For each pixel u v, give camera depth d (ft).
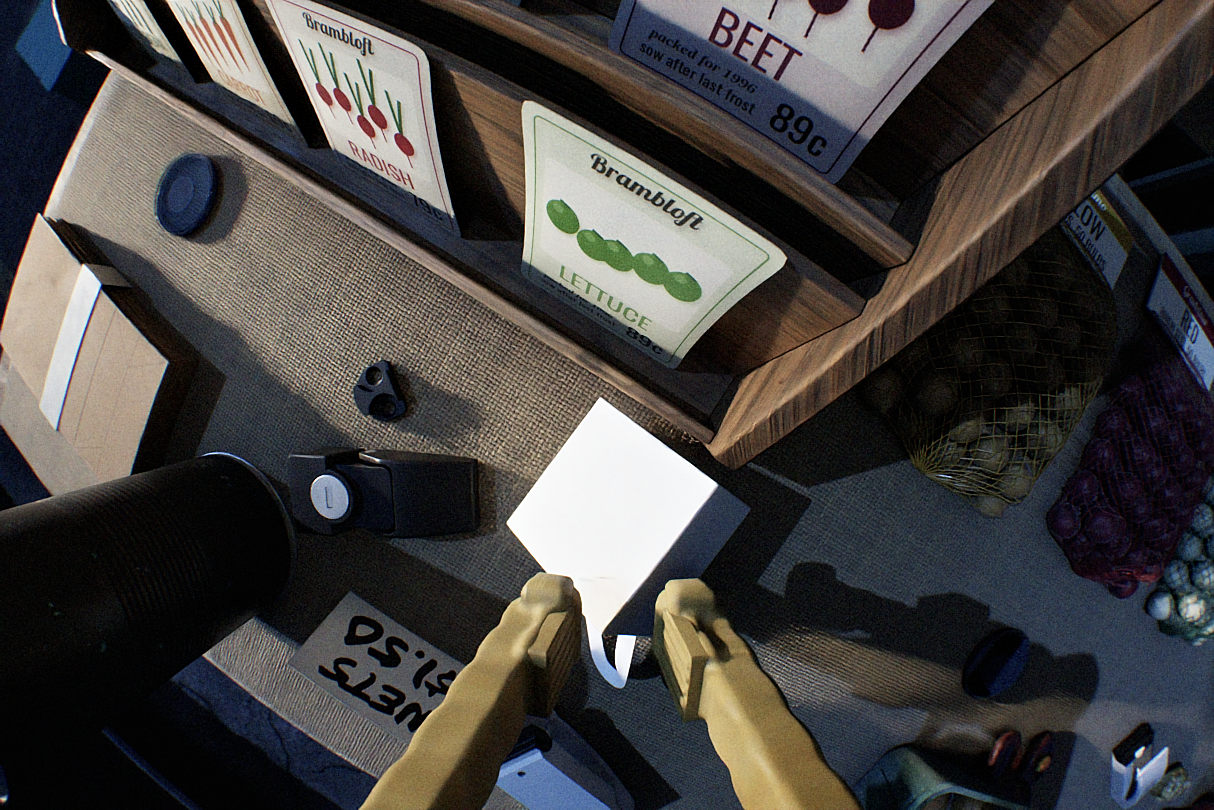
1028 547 0.863
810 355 0.513
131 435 0.756
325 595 0.867
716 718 0.402
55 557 0.382
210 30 0.514
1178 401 0.697
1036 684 0.889
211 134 0.801
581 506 0.681
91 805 2.168
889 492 0.852
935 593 0.868
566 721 0.884
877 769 0.864
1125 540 0.722
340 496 0.767
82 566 0.411
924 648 0.876
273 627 0.874
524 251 0.684
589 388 0.839
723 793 0.900
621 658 0.779
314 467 0.764
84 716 0.345
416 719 0.737
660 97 0.388
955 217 0.350
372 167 0.682
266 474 0.850
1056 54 0.251
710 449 0.673
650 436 0.672
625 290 0.619
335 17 0.404
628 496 0.651
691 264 0.499
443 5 0.400
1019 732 0.864
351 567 0.862
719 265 0.477
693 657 0.440
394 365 0.836
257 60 0.547
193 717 3.572
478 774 0.313
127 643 0.434
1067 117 0.244
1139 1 0.177
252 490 0.793
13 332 0.739
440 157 0.569
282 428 0.844
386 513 0.783
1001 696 0.889
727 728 0.380
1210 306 0.826
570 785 0.752
